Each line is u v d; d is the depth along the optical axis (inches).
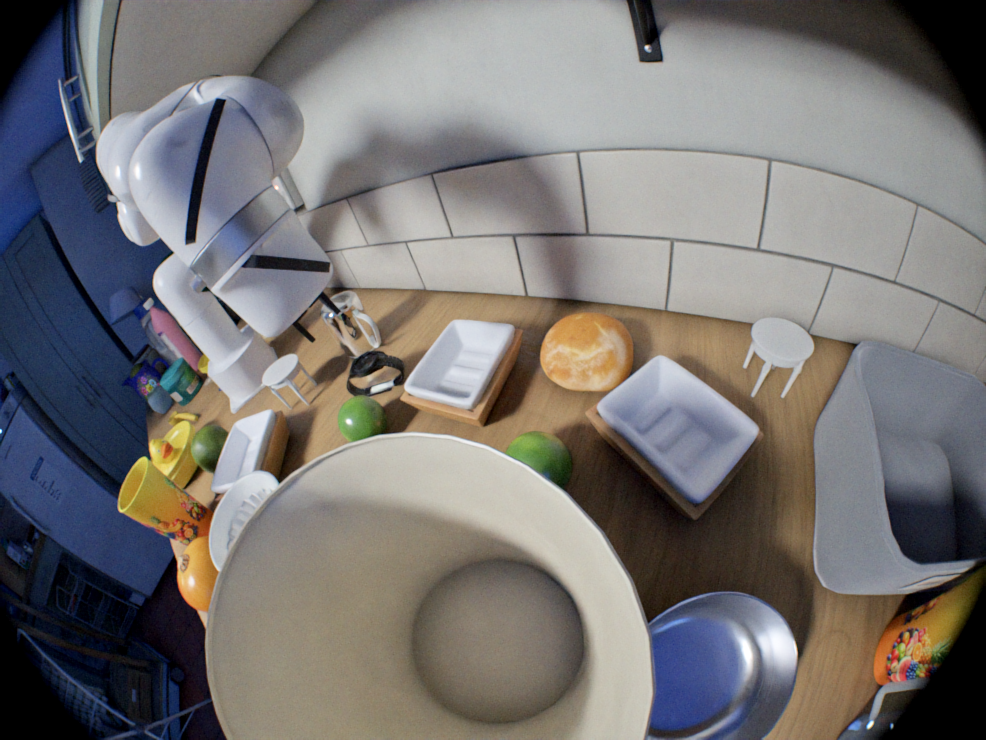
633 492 9.04
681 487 7.01
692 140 8.78
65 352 25.89
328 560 5.30
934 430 3.69
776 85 5.40
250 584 3.69
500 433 12.16
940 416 3.36
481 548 7.81
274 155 5.79
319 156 17.51
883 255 5.84
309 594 4.75
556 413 12.13
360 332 17.33
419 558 7.30
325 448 13.86
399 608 7.09
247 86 4.54
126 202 4.66
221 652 2.43
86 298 31.45
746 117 6.97
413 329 19.05
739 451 7.00
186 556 7.59
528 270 16.84
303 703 2.88
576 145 11.25
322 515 5.05
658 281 13.49
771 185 7.85
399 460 4.96
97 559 24.76
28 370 16.88
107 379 35.89
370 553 6.14
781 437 8.21
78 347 28.97
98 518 28.08
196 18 4.45
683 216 10.80
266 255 6.26
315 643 4.28
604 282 15.07
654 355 12.74
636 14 6.17
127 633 25.89
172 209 4.14
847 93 3.56
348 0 8.71
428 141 13.99
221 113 4.13
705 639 5.09
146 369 22.66
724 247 10.69
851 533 3.60
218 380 17.28
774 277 10.04
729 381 10.61
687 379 9.32
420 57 10.61
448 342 14.57
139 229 7.72
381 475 5.19
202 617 7.73
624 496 9.05
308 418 15.75
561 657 6.00
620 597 2.54
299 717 2.52
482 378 11.79
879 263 6.16
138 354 27.54
